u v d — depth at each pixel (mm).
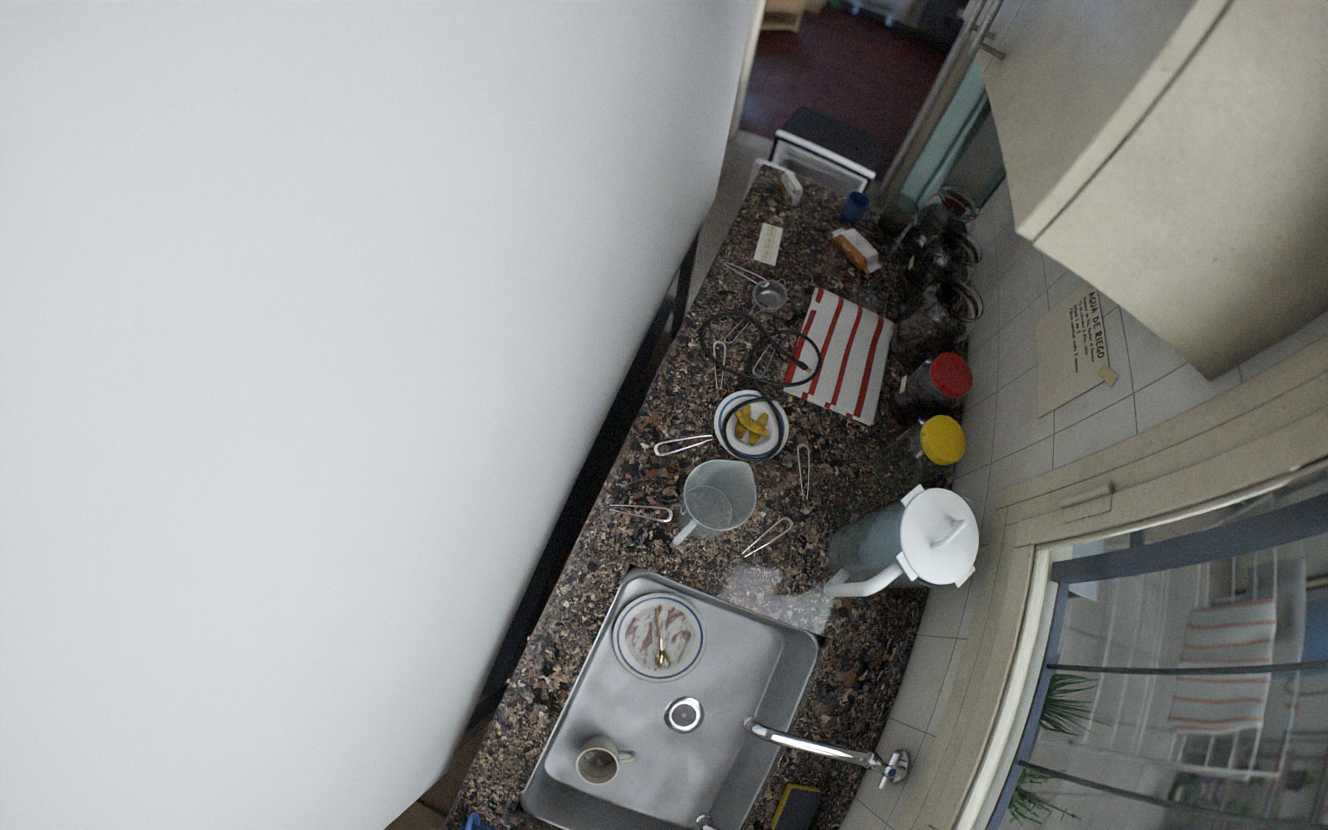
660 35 397
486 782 592
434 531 389
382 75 150
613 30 310
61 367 68
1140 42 127
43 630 62
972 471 707
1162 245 210
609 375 849
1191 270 205
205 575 149
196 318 119
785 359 899
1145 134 160
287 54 103
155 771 106
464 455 400
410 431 302
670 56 451
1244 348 208
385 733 387
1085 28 186
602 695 837
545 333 480
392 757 417
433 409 322
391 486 299
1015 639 422
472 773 596
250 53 89
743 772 721
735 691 850
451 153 224
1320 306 120
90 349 78
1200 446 255
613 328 744
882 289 985
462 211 260
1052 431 523
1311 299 125
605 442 1495
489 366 386
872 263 979
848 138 1696
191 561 140
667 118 549
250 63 91
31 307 53
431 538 387
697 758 794
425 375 296
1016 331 695
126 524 104
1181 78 114
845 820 535
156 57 59
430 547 390
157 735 112
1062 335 550
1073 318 529
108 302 81
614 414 1532
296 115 123
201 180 98
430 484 355
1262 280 158
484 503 487
